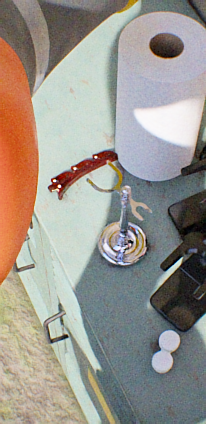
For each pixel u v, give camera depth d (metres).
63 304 1.272
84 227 1.033
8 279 2.002
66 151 1.097
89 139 1.108
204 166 0.963
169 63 0.886
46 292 1.456
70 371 1.658
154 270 1.001
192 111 0.943
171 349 0.930
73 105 1.140
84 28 0.544
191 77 0.875
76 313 1.167
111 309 0.972
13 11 0.434
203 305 0.968
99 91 1.155
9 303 1.967
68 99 1.146
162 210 1.048
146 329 0.958
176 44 0.921
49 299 1.455
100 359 1.101
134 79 0.890
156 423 0.896
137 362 0.936
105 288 0.987
